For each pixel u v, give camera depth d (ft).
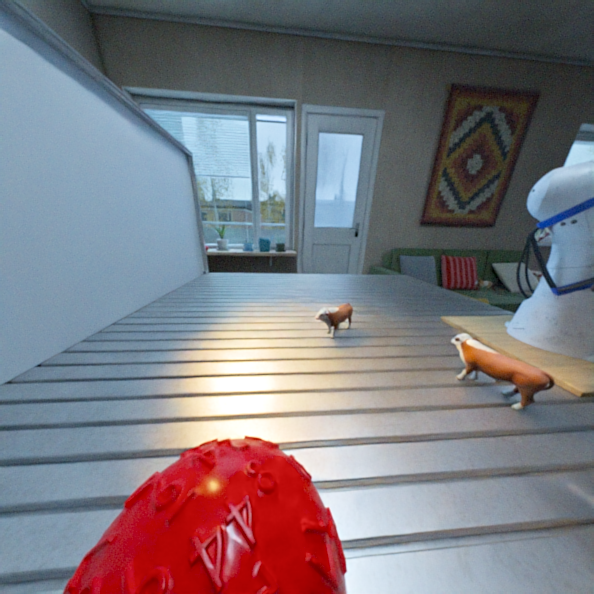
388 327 1.842
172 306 2.206
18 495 0.634
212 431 0.850
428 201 6.965
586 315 1.319
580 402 1.087
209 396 1.062
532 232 1.486
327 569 0.280
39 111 1.236
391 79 5.803
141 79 5.399
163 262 2.527
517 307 5.568
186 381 1.125
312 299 2.547
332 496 0.651
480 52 5.712
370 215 7.088
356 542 0.562
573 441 0.849
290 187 6.872
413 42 5.527
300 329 1.775
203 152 6.412
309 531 0.301
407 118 6.164
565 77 6.103
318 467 0.731
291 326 1.809
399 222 7.250
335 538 0.352
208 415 0.924
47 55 1.279
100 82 1.626
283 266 7.494
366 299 2.603
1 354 1.066
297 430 0.865
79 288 1.478
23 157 1.159
